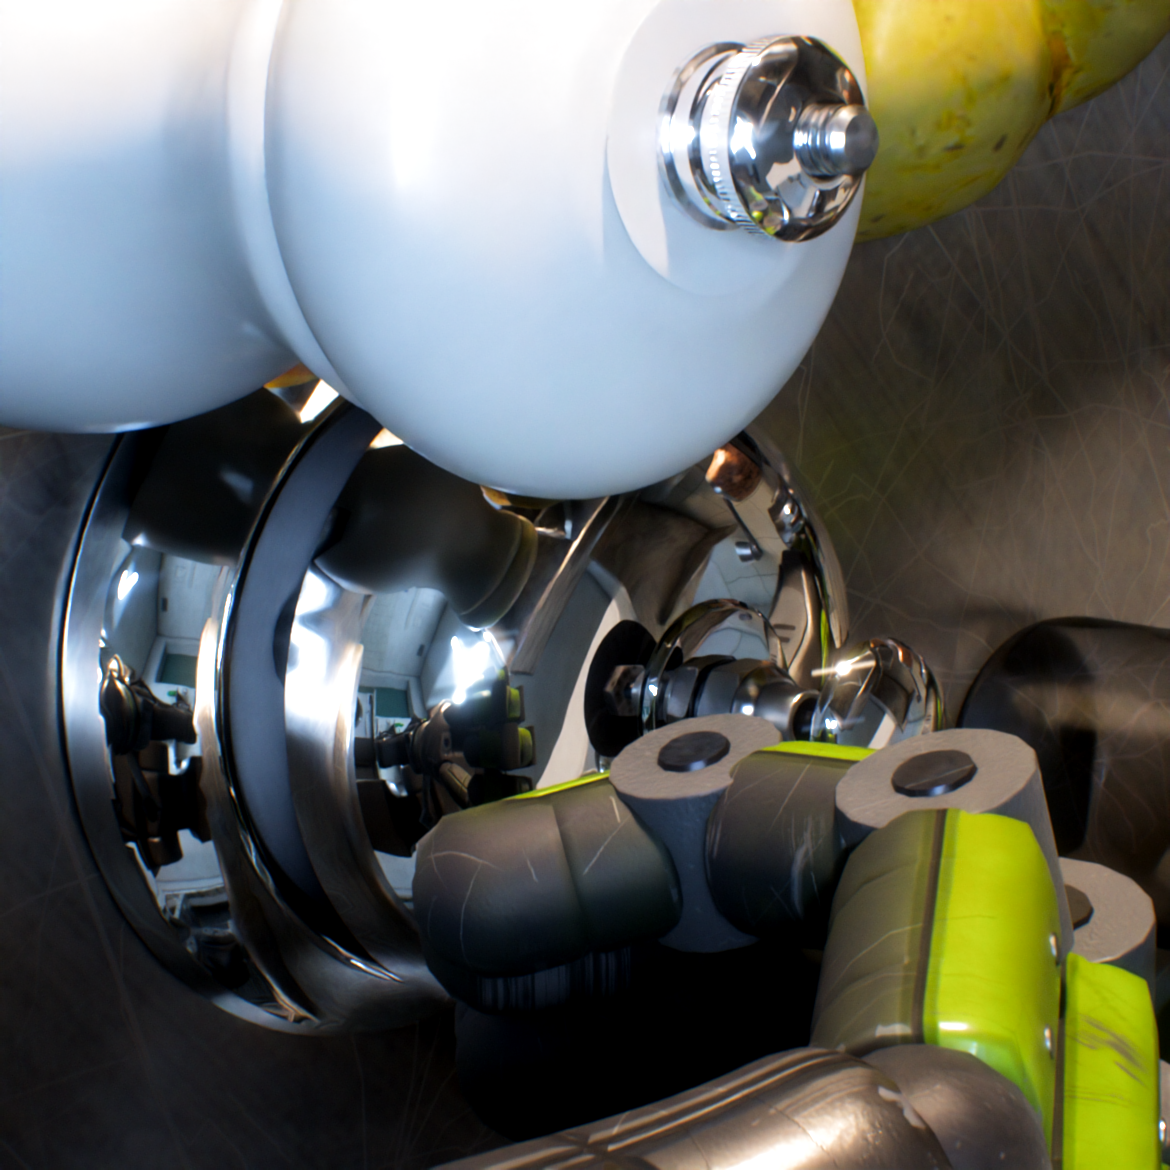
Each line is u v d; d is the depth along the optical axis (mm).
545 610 327
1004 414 446
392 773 328
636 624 332
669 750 246
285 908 350
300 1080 374
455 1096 391
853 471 427
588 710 329
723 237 257
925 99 306
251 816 351
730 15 255
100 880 352
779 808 236
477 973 245
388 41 243
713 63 251
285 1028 368
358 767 329
